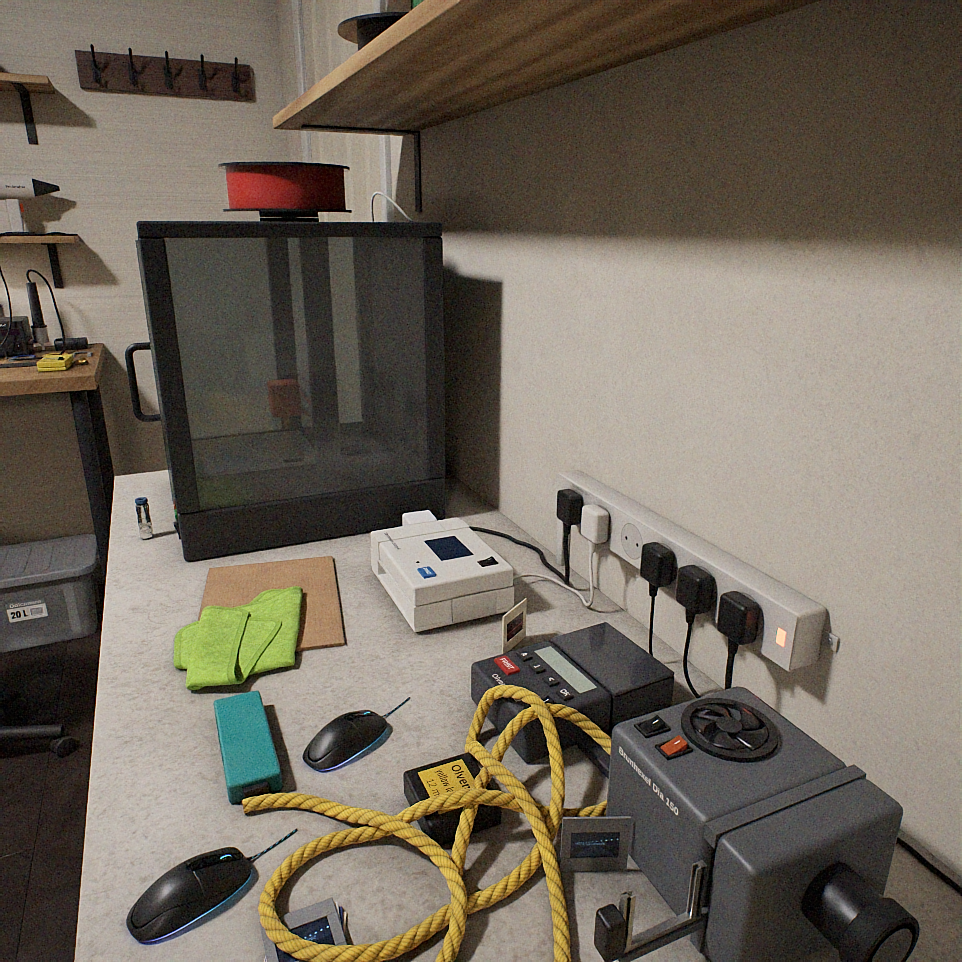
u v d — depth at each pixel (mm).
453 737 688
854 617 604
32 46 2124
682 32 650
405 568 881
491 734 692
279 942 474
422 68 805
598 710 675
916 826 576
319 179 1068
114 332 2430
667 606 838
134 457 2572
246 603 919
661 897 525
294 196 1055
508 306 1109
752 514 695
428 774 607
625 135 797
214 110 2358
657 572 752
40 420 2418
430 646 836
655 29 640
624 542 837
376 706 731
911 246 518
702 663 793
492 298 1156
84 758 1781
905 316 529
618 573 924
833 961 480
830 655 632
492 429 1222
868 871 473
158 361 943
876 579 580
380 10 1424
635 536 815
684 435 772
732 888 438
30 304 2189
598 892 529
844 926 423
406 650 827
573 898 524
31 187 2126
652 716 553
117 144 2279
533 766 651
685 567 716
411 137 1390
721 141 670
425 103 1038
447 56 747
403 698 744
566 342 967
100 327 2409
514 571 1017
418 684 766
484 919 508
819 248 588
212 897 509
